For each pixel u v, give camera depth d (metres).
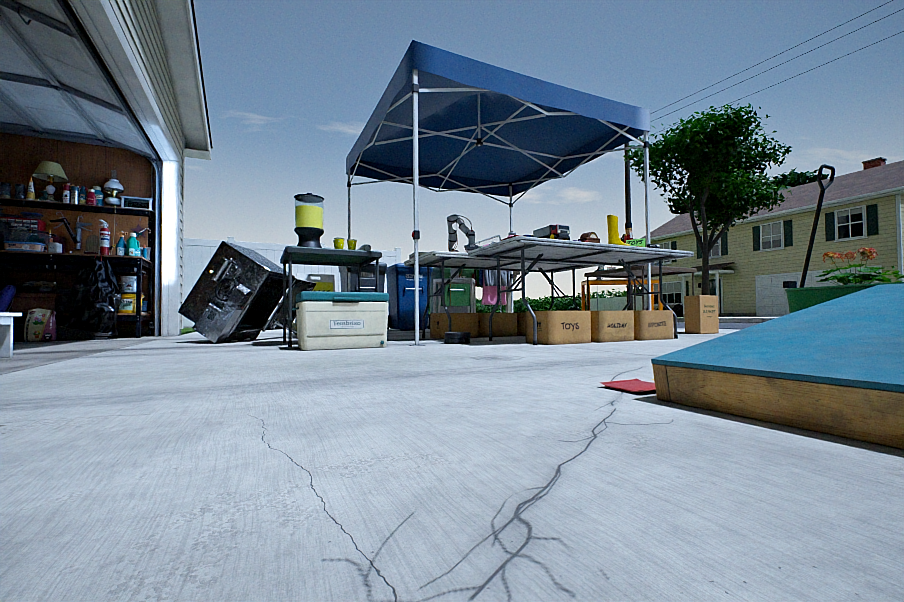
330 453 0.629
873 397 0.640
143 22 3.530
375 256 3.199
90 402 1.035
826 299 1.725
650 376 1.382
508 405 0.955
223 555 0.361
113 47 2.941
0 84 3.656
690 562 0.344
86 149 4.910
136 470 0.566
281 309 4.266
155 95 3.930
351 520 0.421
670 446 0.647
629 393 1.087
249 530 0.403
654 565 0.341
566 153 5.124
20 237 4.195
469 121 4.993
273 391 1.166
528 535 0.389
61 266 4.322
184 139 5.459
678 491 0.483
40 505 0.462
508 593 0.308
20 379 1.451
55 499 0.477
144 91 3.512
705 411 0.878
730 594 0.305
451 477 0.531
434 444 0.669
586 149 4.853
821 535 0.384
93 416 0.885
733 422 0.787
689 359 0.934
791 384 0.738
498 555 0.357
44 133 4.544
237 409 0.940
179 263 5.126
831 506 0.442
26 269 4.266
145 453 0.637
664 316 3.411
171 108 4.687
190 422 0.826
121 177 5.047
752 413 0.806
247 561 0.352
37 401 1.055
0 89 3.735
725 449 0.630
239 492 0.491
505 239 3.039
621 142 4.380
